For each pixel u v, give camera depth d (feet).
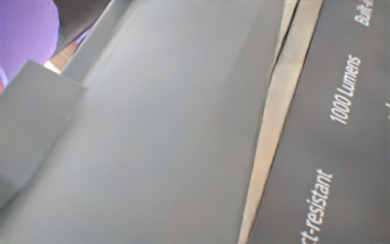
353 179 0.330
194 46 0.329
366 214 0.318
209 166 0.280
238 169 0.285
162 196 0.264
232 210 0.270
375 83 0.382
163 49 0.329
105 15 0.386
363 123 0.357
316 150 0.334
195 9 0.352
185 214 0.262
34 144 0.297
